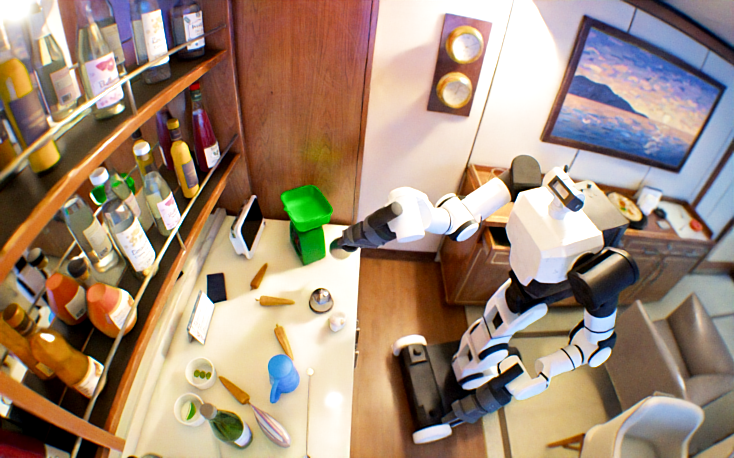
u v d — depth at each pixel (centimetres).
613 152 172.1
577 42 131.7
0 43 22.2
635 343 138.5
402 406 166.0
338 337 99.4
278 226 132.9
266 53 91.0
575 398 170.1
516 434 154.5
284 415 79.1
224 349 91.0
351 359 94.2
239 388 82.8
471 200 95.8
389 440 151.1
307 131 110.0
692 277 259.5
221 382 82.3
